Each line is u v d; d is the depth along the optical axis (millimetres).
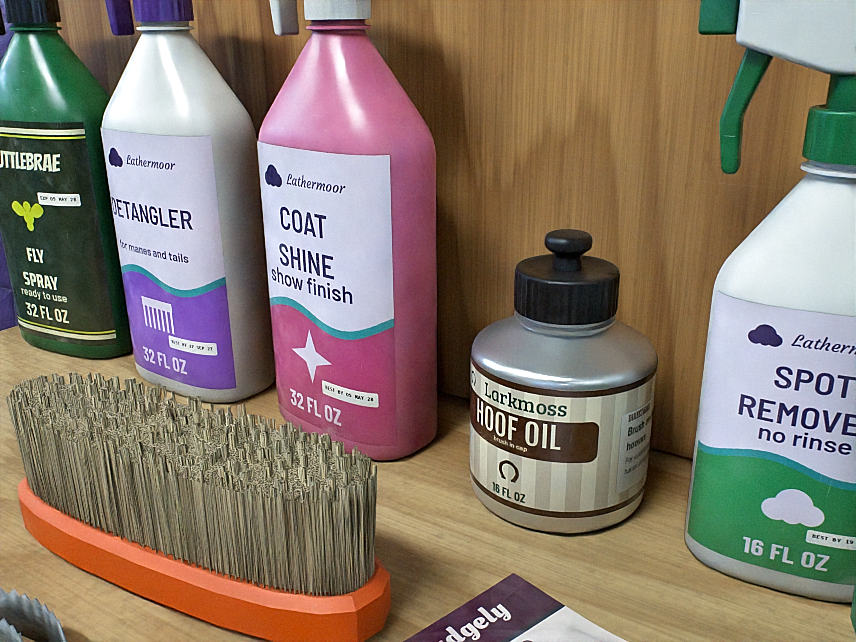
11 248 586
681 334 426
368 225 400
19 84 538
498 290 481
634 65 398
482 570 361
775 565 339
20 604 315
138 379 558
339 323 427
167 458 324
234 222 484
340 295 421
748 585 350
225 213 478
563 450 365
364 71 397
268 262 461
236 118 474
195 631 327
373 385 430
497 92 443
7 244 588
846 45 282
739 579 352
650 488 422
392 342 422
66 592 351
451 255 492
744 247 321
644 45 393
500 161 455
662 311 428
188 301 496
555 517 378
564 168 435
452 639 314
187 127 459
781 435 321
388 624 330
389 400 433
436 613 336
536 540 381
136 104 475
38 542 385
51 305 584
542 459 369
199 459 323
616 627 327
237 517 308
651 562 365
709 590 347
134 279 521
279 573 310
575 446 364
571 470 368
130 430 346
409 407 441
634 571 359
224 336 501
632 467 380
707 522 352
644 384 368
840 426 310
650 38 391
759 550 340
